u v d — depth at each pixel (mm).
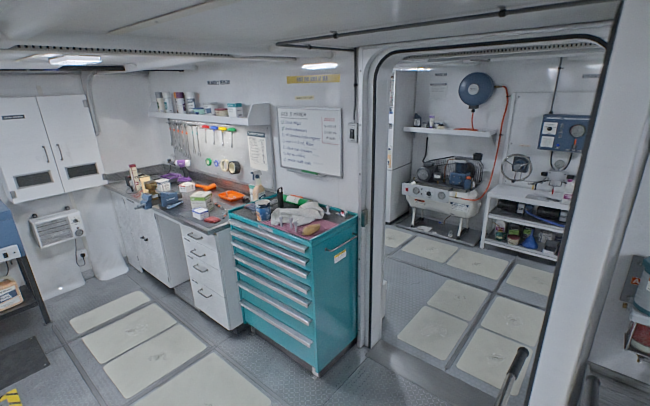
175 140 3290
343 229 1993
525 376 2134
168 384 2152
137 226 3153
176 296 3053
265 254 2089
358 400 2007
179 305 2926
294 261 1883
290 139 2328
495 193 3472
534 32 1271
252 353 2381
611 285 1362
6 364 2347
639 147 444
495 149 3778
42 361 2364
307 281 1912
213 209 2546
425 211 4552
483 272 3278
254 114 2292
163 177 3319
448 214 3968
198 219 2365
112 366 2304
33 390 2141
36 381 2206
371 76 1803
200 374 2219
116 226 3489
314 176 2196
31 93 2788
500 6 851
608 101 450
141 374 2233
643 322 1186
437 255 3618
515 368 922
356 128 1919
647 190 1213
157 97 3139
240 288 2438
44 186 2744
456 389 2056
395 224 4353
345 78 1916
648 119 431
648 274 1167
